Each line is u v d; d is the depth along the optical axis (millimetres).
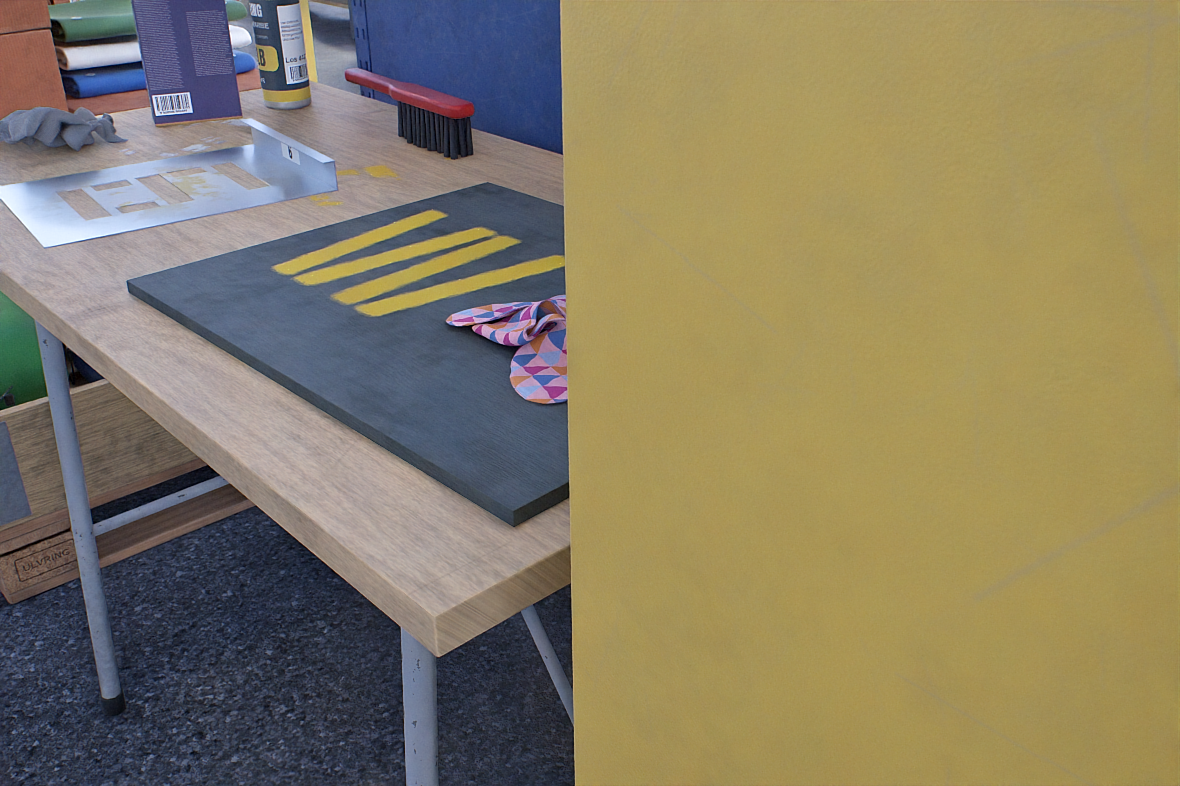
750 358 362
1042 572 305
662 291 383
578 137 390
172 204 1153
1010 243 281
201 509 2048
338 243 1013
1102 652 299
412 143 1373
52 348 1366
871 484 341
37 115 1288
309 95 1551
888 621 354
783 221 334
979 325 295
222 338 830
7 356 1987
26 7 2442
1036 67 262
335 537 619
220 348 841
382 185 1215
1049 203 270
